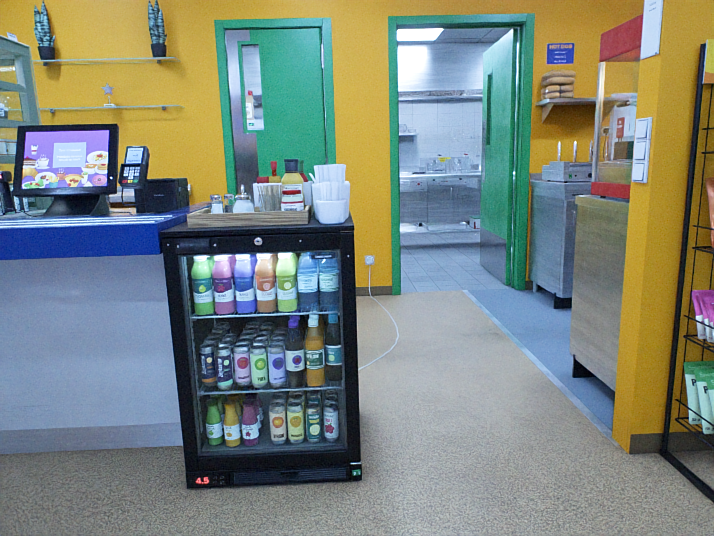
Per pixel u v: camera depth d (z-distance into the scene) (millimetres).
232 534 1578
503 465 1890
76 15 3818
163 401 2051
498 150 4607
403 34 6509
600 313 2324
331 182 1674
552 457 1931
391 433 2135
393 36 3922
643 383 1885
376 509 1672
